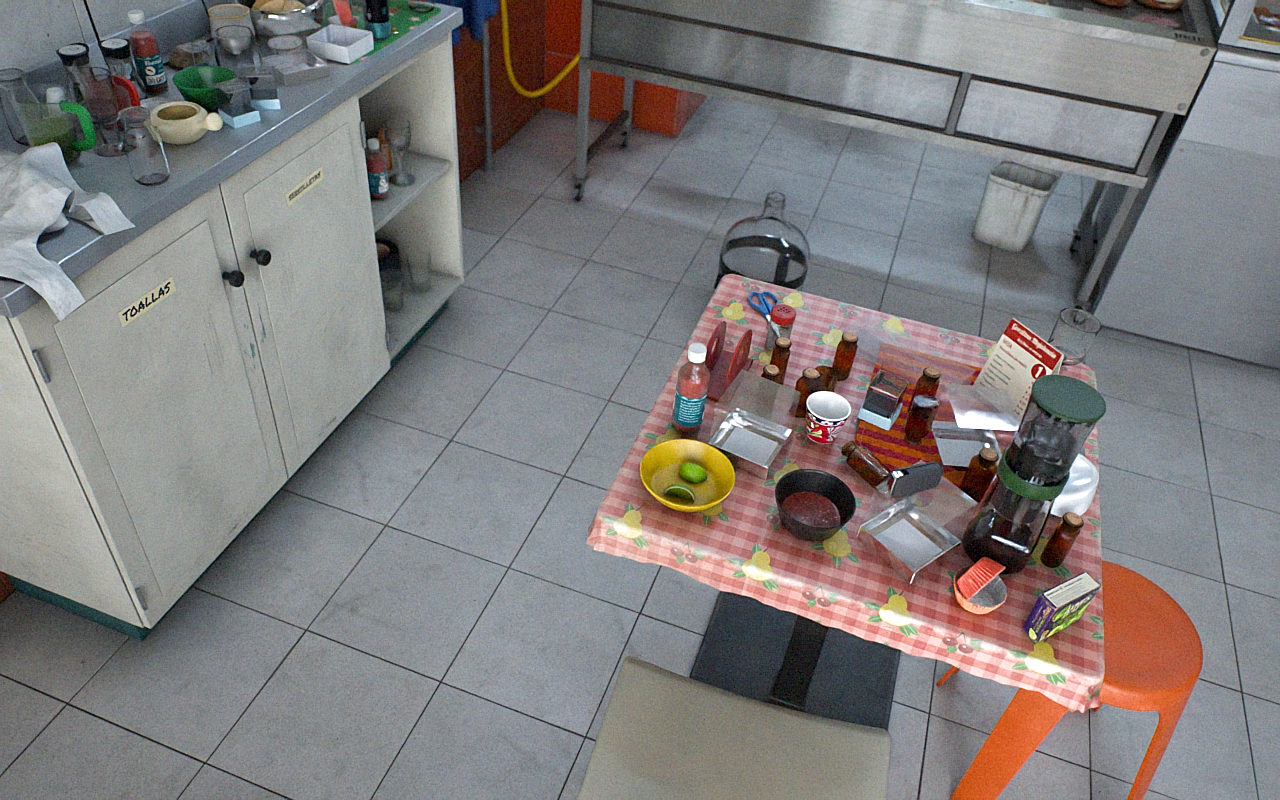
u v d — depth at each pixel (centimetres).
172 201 161.5
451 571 218.8
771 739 144.0
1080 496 131.8
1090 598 122.8
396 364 273.8
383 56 210.8
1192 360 302.5
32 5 173.0
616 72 317.4
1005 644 122.6
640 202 355.2
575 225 339.4
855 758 141.8
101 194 155.7
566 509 235.8
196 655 197.7
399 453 246.5
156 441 175.4
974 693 203.6
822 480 137.4
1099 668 120.7
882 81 291.4
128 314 160.1
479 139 362.0
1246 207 275.3
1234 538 244.0
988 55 272.6
